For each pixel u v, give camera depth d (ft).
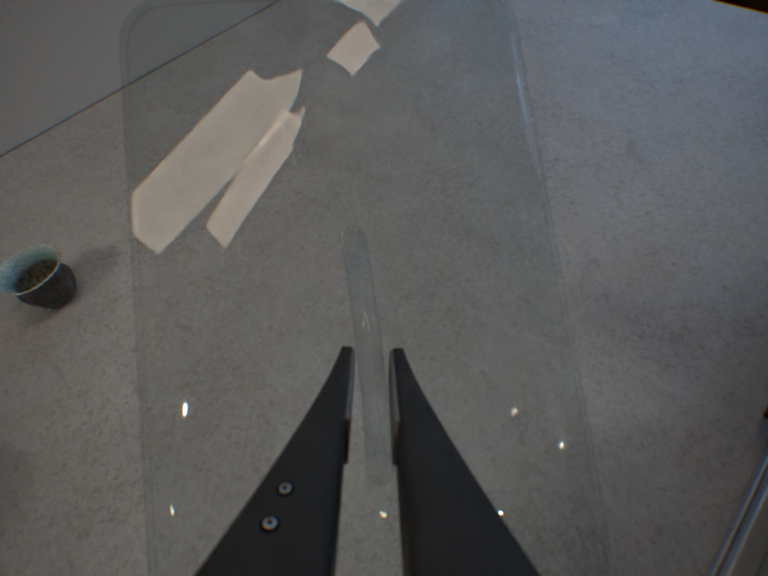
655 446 1.420
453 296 1.777
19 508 1.474
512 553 0.279
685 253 1.798
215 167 2.307
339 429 0.386
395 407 0.425
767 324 1.609
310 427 0.385
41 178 2.371
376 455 1.474
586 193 2.011
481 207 2.016
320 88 2.606
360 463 1.464
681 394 1.501
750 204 1.904
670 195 1.965
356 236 1.983
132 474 1.504
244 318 1.800
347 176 2.193
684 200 1.944
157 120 2.565
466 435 1.485
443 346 1.664
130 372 1.711
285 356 1.694
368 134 2.350
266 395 1.617
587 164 2.107
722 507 1.316
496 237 1.918
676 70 2.431
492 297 1.760
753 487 1.293
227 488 1.455
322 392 0.437
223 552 0.268
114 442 1.568
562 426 1.476
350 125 2.402
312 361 1.674
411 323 1.727
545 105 2.362
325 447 0.362
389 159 2.234
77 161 2.423
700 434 1.429
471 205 2.027
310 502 0.308
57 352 1.785
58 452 1.565
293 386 1.627
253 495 0.313
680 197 1.955
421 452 0.363
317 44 2.867
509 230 1.933
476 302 1.754
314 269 1.904
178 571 1.340
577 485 1.378
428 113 2.404
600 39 2.645
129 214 2.172
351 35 2.892
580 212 1.955
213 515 1.415
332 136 2.365
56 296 1.824
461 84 2.518
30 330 1.852
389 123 2.385
